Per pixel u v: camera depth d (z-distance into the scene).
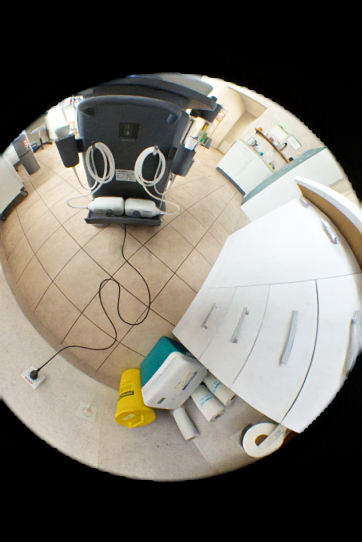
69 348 0.366
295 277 0.185
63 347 0.345
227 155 1.000
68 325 0.395
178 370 0.298
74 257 0.462
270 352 0.142
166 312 0.610
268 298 0.247
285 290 0.202
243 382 0.138
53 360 0.230
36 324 0.278
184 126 0.102
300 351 0.079
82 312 0.443
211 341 0.329
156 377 0.304
